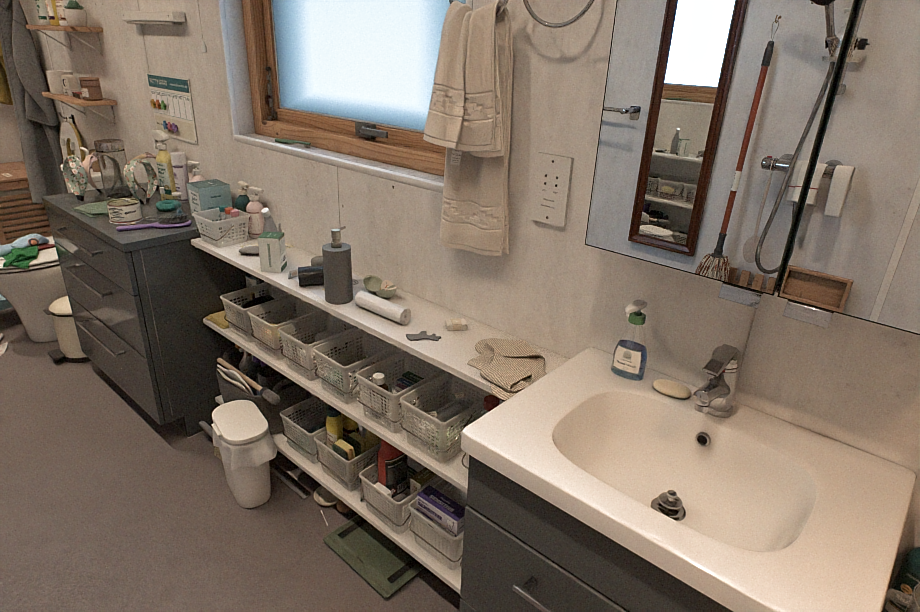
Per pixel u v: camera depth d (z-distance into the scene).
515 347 1.380
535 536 0.979
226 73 1.995
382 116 1.752
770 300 1.030
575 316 1.318
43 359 2.767
